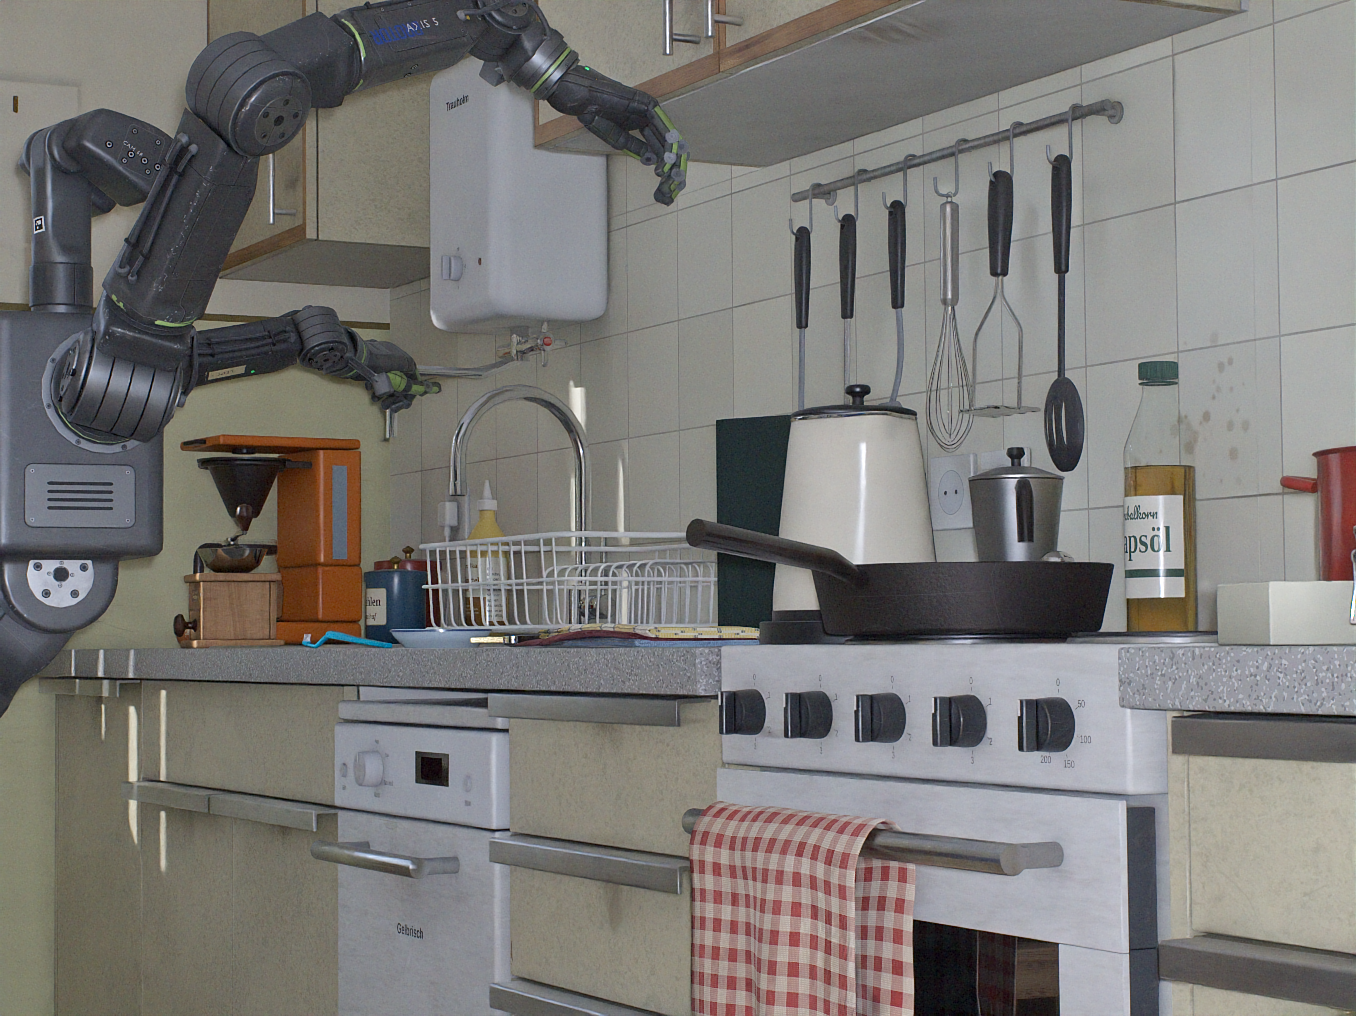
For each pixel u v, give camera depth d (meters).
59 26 4.201
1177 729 1.651
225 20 4.231
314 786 3.108
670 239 3.554
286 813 3.093
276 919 3.217
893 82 2.826
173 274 2.380
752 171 3.359
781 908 1.933
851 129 3.085
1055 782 1.781
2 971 4.082
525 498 3.953
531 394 3.592
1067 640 1.910
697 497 3.475
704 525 1.939
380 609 3.884
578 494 3.625
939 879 1.892
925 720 1.922
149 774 3.691
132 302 2.389
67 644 4.156
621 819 2.401
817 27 2.597
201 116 2.339
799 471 2.390
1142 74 2.658
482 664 2.585
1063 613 2.059
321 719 3.091
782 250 3.289
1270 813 1.623
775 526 2.729
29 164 2.685
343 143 3.919
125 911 3.782
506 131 3.625
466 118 3.701
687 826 2.103
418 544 4.319
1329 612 1.624
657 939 2.335
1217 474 2.546
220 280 4.309
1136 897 1.727
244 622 3.806
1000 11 2.509
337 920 3.034
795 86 2.842
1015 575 2.034
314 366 3.313
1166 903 1.734
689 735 2.289
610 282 3.712
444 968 2.726
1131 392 2.665
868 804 1.977
